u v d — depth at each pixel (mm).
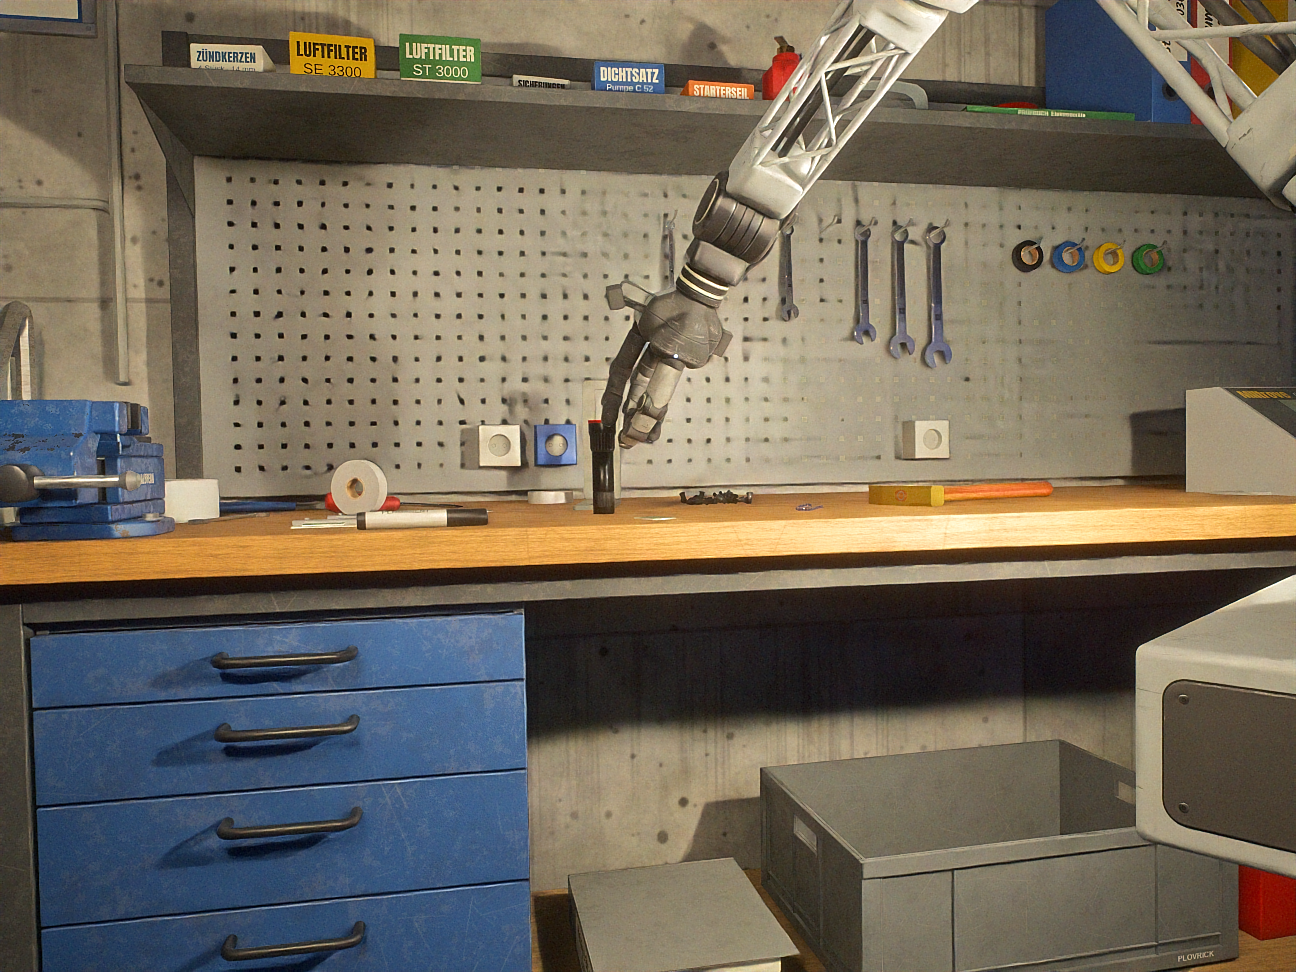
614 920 1374
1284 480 1363
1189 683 354
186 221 1552
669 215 1718
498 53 1646
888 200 1797
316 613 1002
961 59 1860
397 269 1631
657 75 1447
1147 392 1912
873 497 1314
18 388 1461
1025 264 1815
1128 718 1969
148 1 1582
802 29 1797
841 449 1792
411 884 1009
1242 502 1197
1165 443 1923
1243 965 1359
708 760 1800
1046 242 1861
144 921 960
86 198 1559
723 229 1029
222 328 1580
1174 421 1926
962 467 1840
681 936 1324
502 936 1028
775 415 1766
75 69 1564
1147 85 1555
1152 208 1903
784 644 1823
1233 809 345
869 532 1039
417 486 1647
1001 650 1910
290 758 982
